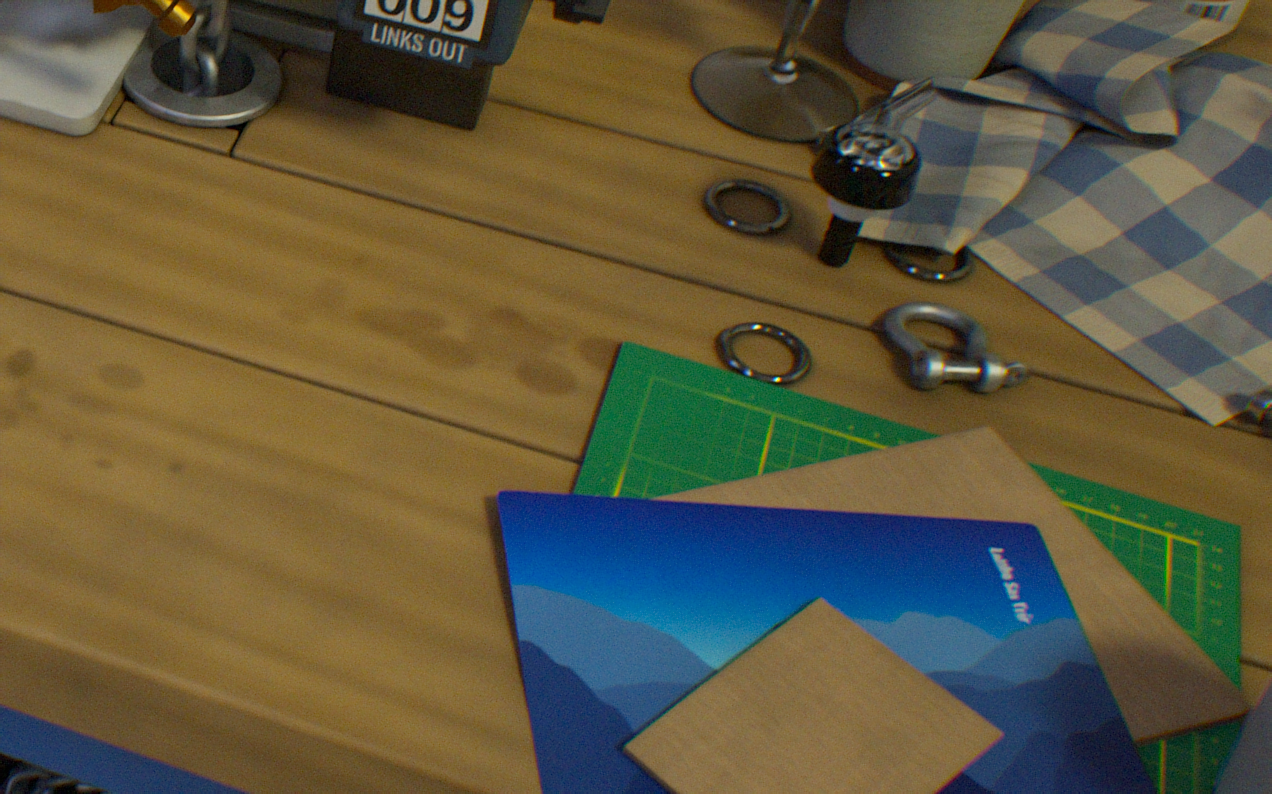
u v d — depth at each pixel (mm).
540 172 1028
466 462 878
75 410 890
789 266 982
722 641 802
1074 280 981
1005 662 801
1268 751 716
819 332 949
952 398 920
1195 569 847
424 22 955
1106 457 898
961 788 757
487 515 856
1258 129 1014
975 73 1081
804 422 900
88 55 1064
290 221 992
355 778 779
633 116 1065
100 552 832
